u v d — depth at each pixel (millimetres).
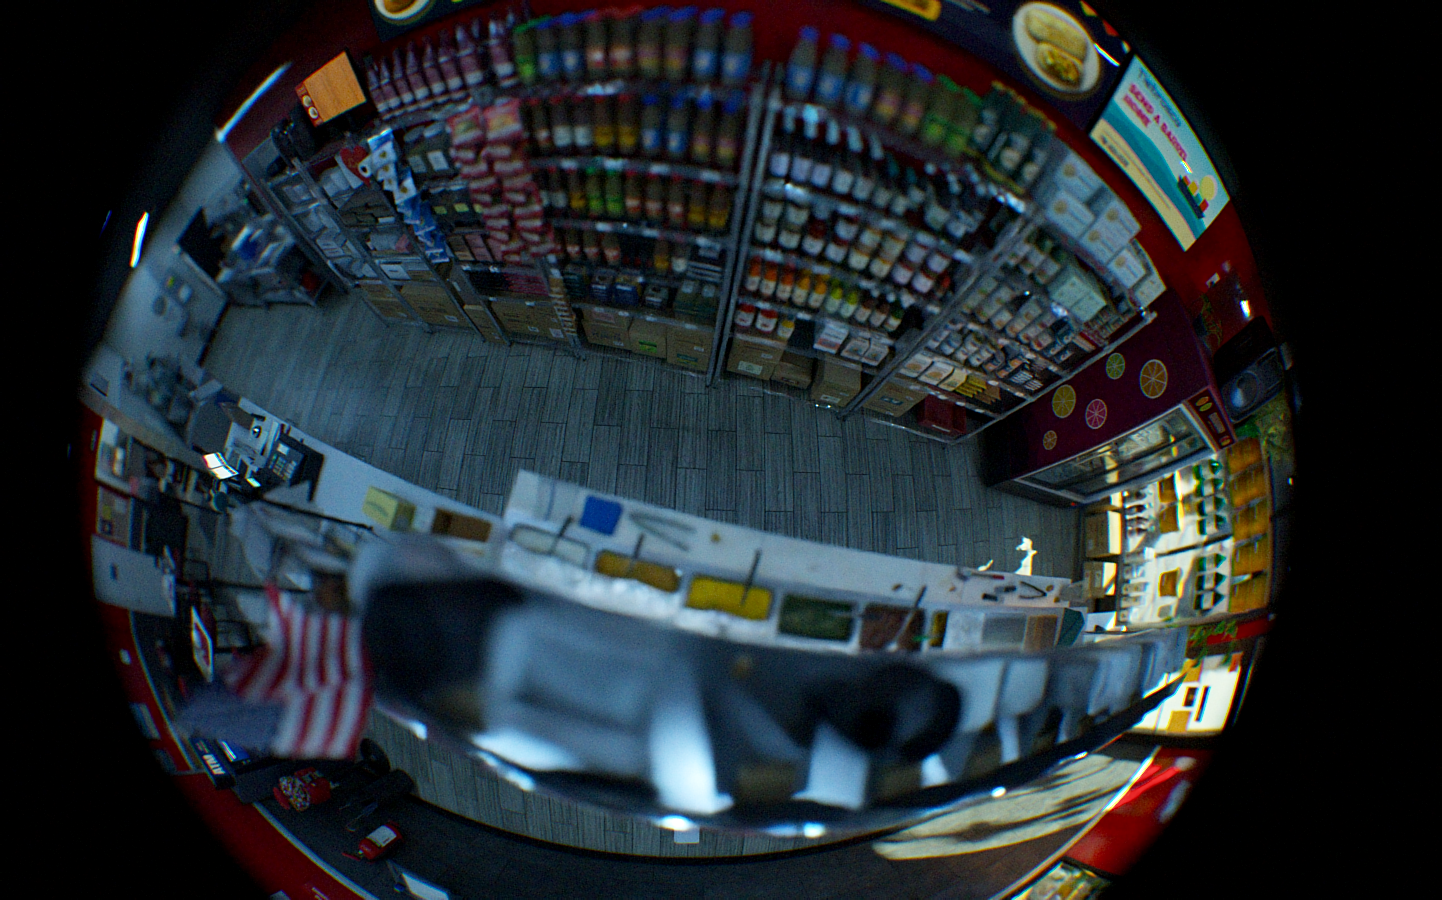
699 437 2403
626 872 1283
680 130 932
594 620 581
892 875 965
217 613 1572
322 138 953
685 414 2449
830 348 1814
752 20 689
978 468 2385
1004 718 596
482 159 984
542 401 2454
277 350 2610
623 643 471
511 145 924
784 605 1278
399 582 414
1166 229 448
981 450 2432
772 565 1288
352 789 1140
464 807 1494
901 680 538
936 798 404
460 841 1181
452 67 672
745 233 1255
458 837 1214
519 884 960
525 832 1478
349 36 473
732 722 638
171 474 1174
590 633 484
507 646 469
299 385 2468
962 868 751
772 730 631
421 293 2089
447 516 1122
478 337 2612
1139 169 353
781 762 604
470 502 2221
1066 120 486
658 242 1451
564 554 1311
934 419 2318
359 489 1310
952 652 1160
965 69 572
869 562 1293
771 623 1222
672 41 634
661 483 2304
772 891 1079
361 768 1441
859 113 720
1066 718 555
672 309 2043
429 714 426
